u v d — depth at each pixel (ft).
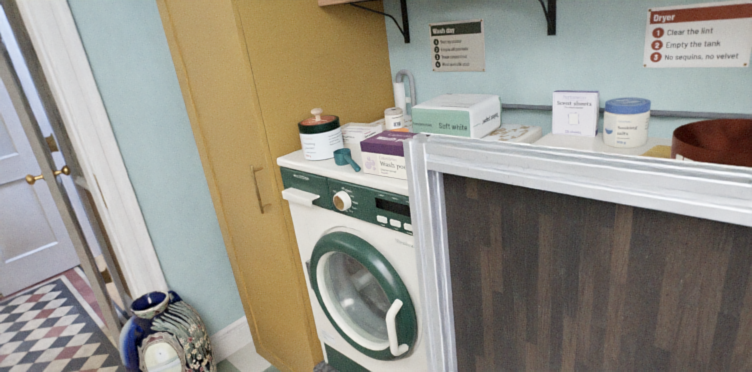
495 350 2.422
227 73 4.614
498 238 2.140
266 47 4.410
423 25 5.167
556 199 1.861
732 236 1.471
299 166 4.311
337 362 5.359
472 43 4.800
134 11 5.668
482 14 4.622
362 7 4.767
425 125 4.342
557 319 2.072
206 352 5.950
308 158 4.328
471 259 2.306
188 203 6.617
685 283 1.626
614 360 1.942
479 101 4.204
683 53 3.543
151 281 6.346
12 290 10.384
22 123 6.194
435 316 2.460
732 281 1.518
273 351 6.526
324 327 5.236
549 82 4.394
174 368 5.538
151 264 6.305
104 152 5.642
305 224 4.696
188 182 6.563
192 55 5.005
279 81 4.583
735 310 1.544
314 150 4.253
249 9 4.212
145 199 6.162
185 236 6.668
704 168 1.429
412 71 5.517
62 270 11.082
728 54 3.353
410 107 5.745
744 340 1.558
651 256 1.676
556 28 4.165
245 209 5.463
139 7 5.701
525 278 2.114
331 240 4.193
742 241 1.457
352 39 5.188
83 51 5.271
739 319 1.545
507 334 2.320
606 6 3.816
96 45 5.434
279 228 4.972
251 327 6.726
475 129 4.083
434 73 5.302
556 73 4.315
